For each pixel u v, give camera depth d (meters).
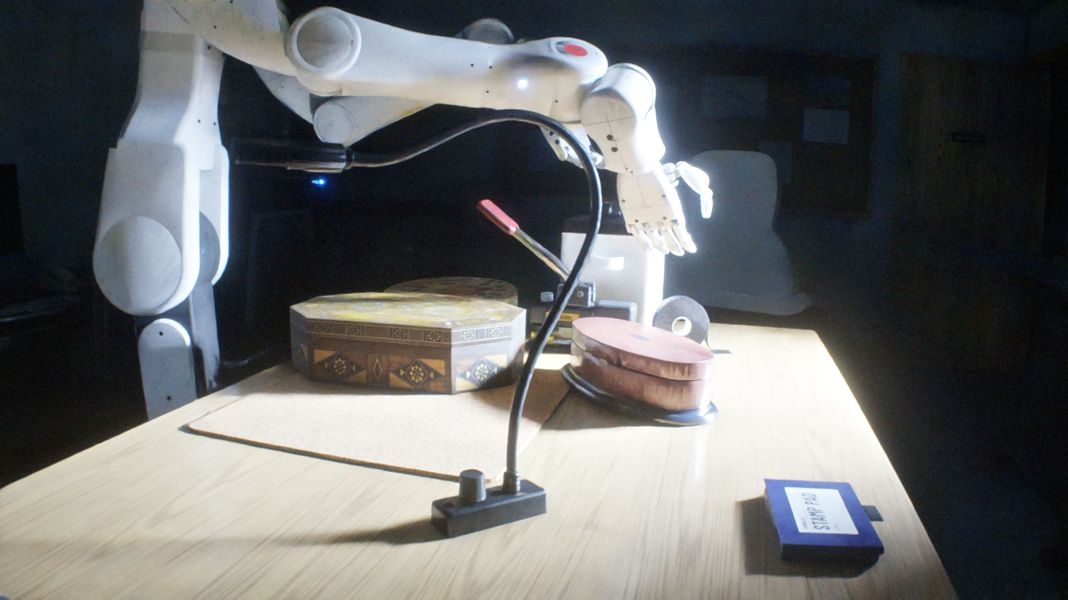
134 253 0.950
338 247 3.825
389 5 5.110
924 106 4.200
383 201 5.387
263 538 0.502
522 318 0.939
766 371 1.000
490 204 1.097
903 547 0.501
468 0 4.965
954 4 4.168
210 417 0.734
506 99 0.864
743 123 4.655
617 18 4.744
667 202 0.950
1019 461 2.530
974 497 2.547
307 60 0.775
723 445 0.719
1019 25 4.073
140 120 0.935
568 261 1.146
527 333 1.201
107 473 0.583
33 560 0.427
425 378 0.851
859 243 4.615
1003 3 3.938
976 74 4.073
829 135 4.528
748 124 4.648
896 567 0.473
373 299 0.999
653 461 0.677
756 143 4.657
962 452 3.020
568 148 1.146
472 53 0.832
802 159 4.601
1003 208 4.175
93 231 2.826
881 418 3.516
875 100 4.405
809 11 4.428
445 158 5.211
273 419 0.741
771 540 0.523
